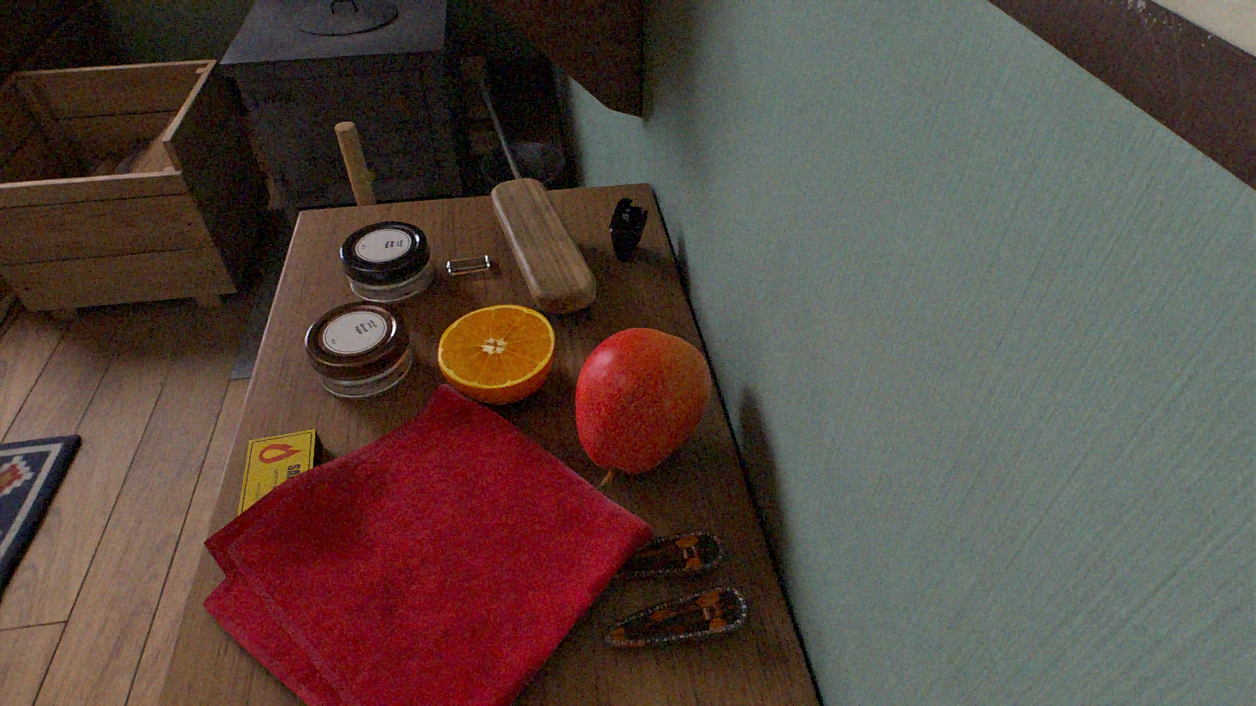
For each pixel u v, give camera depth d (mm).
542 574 363
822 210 272
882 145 222
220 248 1523
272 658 336
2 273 1473
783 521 361
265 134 1389
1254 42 108
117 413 1382
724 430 438
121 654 1055
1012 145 163
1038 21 150
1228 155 113
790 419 334
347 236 582
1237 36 110
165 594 1120
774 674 336
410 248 519
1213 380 119
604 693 330
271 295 1621
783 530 362
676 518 395
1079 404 150
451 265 547
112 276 1513
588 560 363
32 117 1596
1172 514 130
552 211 538
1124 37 130
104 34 2005
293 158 1422
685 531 389
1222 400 118
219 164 1560
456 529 382
